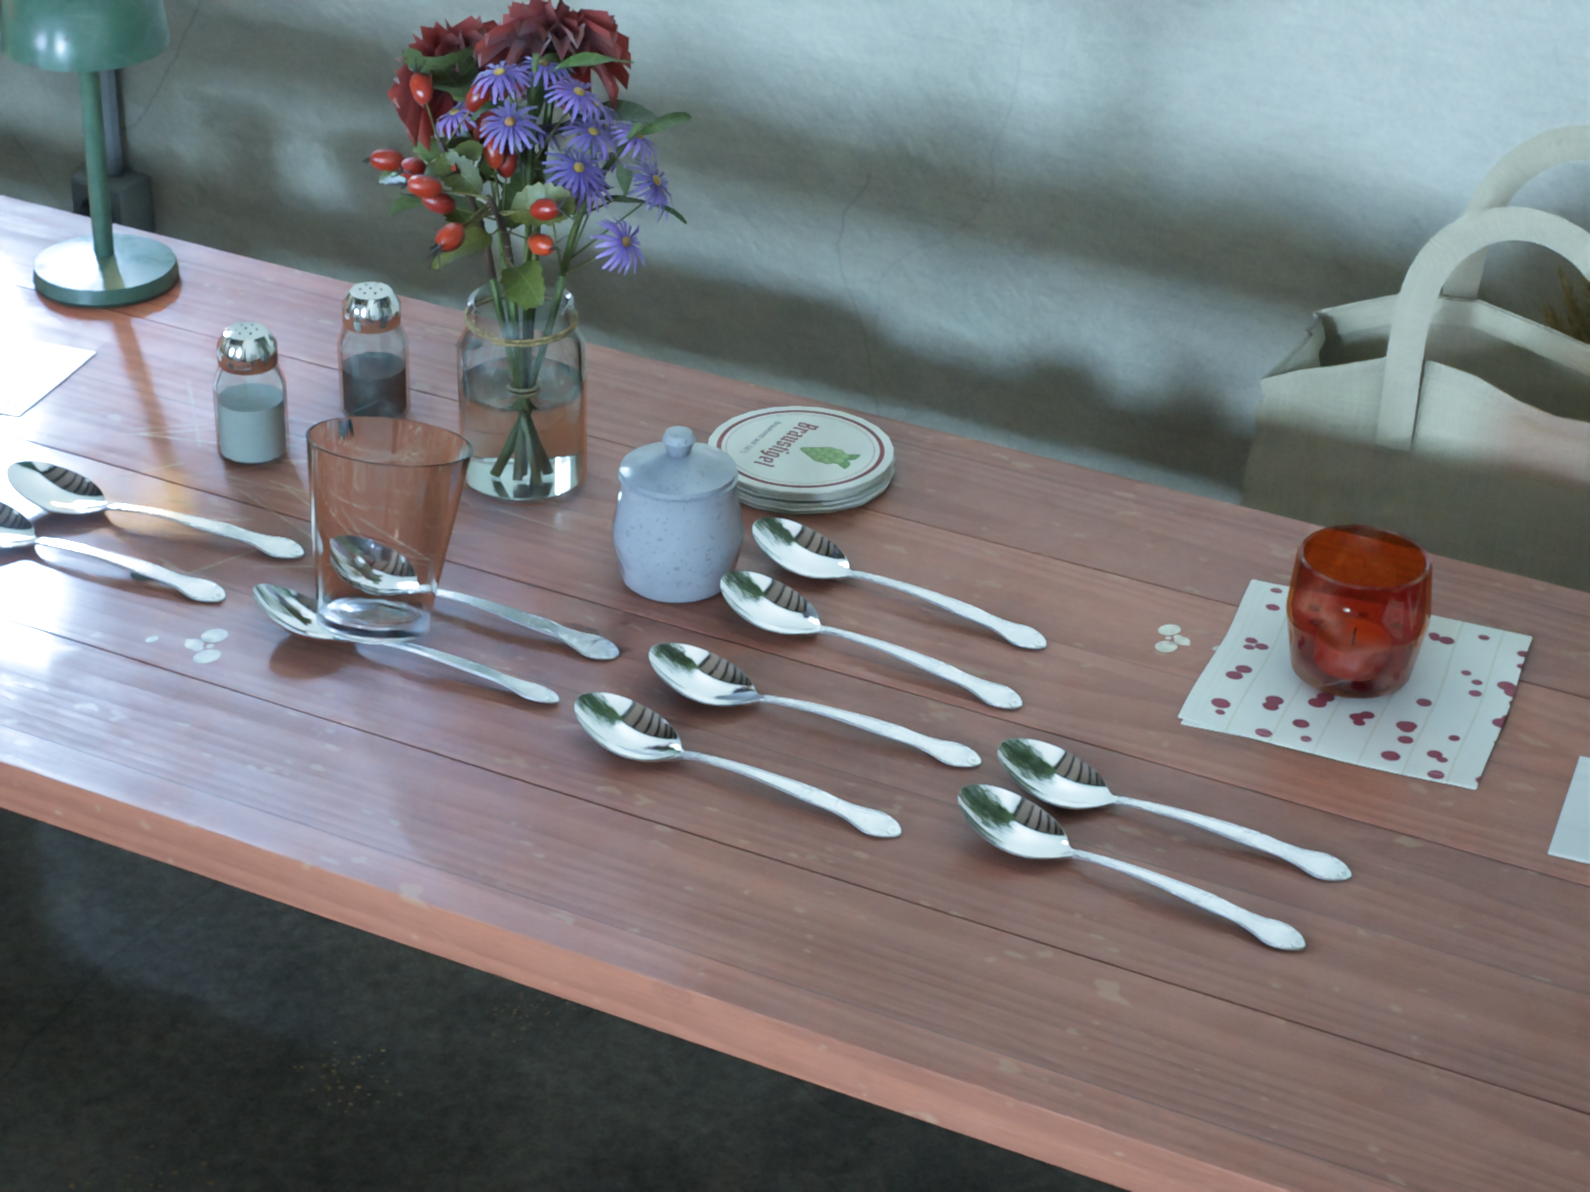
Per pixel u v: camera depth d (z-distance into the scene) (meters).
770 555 1.744
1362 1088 1.378
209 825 1.526
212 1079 2.576
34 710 1.609
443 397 1.922
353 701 1.625
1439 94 2.588
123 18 1.929
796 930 1.466
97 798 1.548
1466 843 1.541
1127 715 1.632
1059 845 1.524
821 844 1.526
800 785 1.555
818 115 2.870
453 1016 2.654
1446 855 1.532
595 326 3.090
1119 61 2.707
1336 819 1.556
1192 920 1.481
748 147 2.920
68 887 2.797
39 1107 2.540
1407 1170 1.332
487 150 1.689
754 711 1.627
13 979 2.682
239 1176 2.475
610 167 1.724
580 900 1.481
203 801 1.543
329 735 1.596
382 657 1.662
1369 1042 1.406
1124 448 2.874
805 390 3.009
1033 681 1.658
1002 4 2.737
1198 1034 1.407
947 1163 2.510
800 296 2.965
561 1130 2.532
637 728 1.602
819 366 2.989
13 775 1.569
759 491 1.807
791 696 1.640
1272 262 2.722
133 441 1.861
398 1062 2.600
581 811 1.544
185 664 1.651
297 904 1.517
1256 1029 1.411
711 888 1.492
